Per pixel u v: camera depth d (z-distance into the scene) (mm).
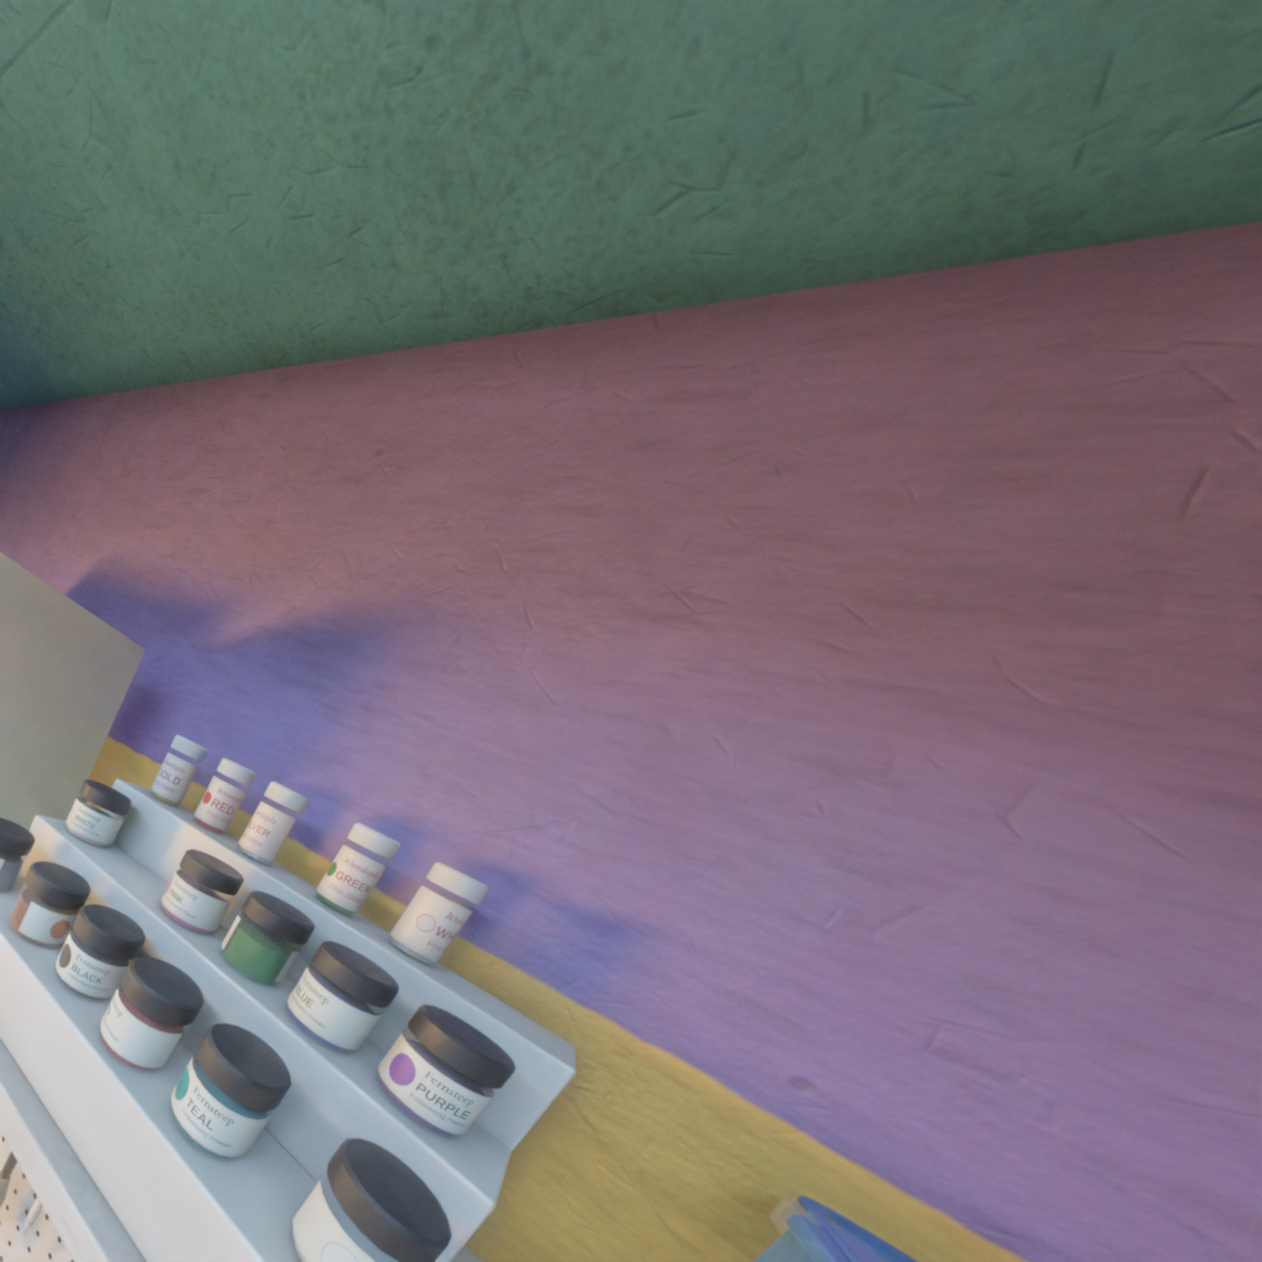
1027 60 194
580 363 344
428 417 405
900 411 254
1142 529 210
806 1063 249
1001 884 222
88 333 589
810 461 272
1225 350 204
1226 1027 189
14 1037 296
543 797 329
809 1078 248
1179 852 198
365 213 344
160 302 497
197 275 450
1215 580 200
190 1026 296
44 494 760
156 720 558
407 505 408
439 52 260
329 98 297
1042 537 225
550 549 342
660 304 316
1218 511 201
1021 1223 210
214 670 514
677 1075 277
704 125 243
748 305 294
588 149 268
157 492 600
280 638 469
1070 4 181
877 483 256
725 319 300
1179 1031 194
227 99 320
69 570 696
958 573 238
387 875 385
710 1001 272
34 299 577
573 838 317
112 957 283
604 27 230
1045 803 217
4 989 308
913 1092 229
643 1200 279
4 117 396
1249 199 199
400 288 380
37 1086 278
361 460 438
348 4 259
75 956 288
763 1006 260
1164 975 197
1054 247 230
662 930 287
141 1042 248
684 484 303
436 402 403
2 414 877
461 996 270
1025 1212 209
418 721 383
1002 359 237
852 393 265
